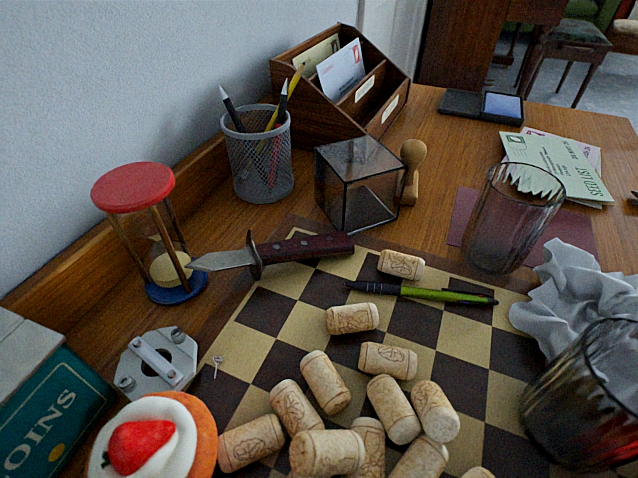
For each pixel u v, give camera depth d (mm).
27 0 226
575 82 2727
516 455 233
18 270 269
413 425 222
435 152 525
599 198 421
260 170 434
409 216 417
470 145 541
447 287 339
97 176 313
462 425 248
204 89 412
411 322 311
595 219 411
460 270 355
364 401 261
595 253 370
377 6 1005
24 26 228
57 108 264
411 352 267
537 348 291
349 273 353
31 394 192
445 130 577
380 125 523
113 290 339
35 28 235
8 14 218
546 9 1525
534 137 534
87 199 310
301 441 195
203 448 194
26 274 276
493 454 234
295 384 252
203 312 320
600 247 377
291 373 278
